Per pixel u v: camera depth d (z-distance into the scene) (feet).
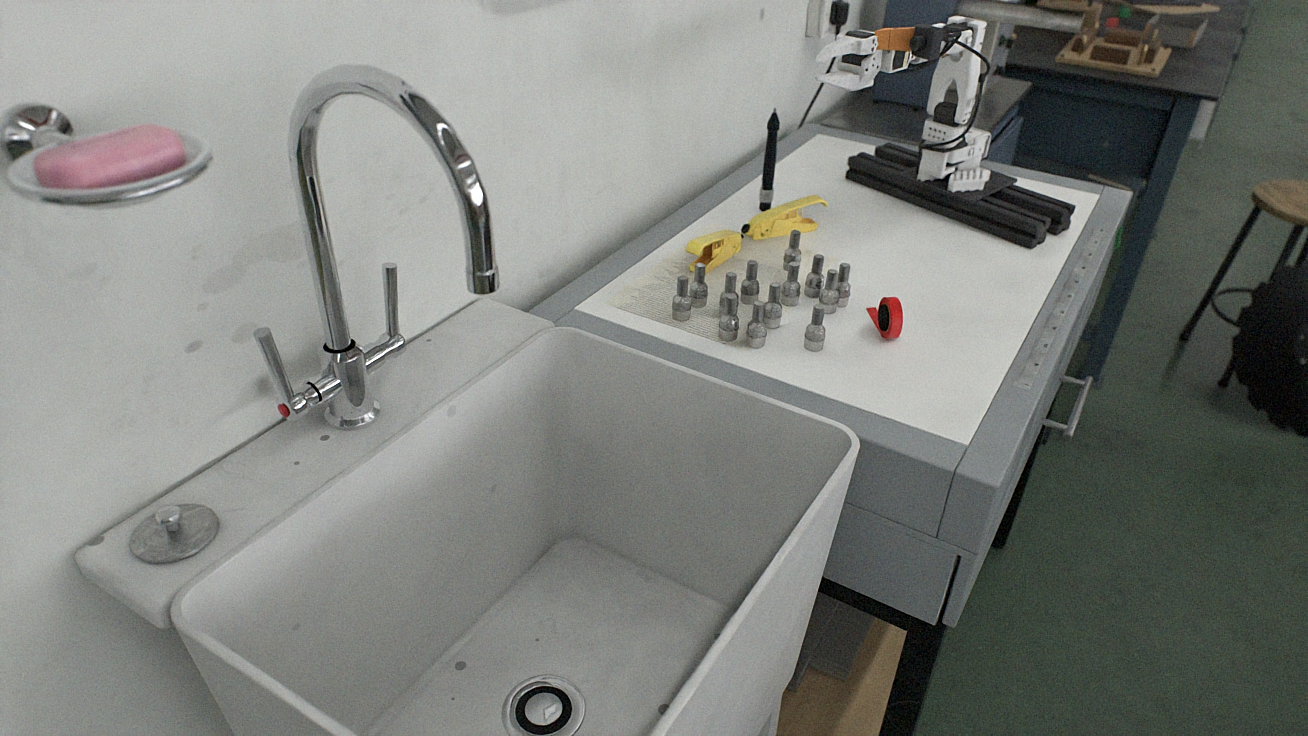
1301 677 5.623
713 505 3.439
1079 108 7.363
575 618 3.587
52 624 2.492
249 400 2.831
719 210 4.705
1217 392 8.181
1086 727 5.294
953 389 3.408
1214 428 7.732
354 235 2.988
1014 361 3.580
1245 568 6.381
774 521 3.310
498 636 3.505
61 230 2.182
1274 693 5.520
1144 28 8.224
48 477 2.349
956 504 3.074
